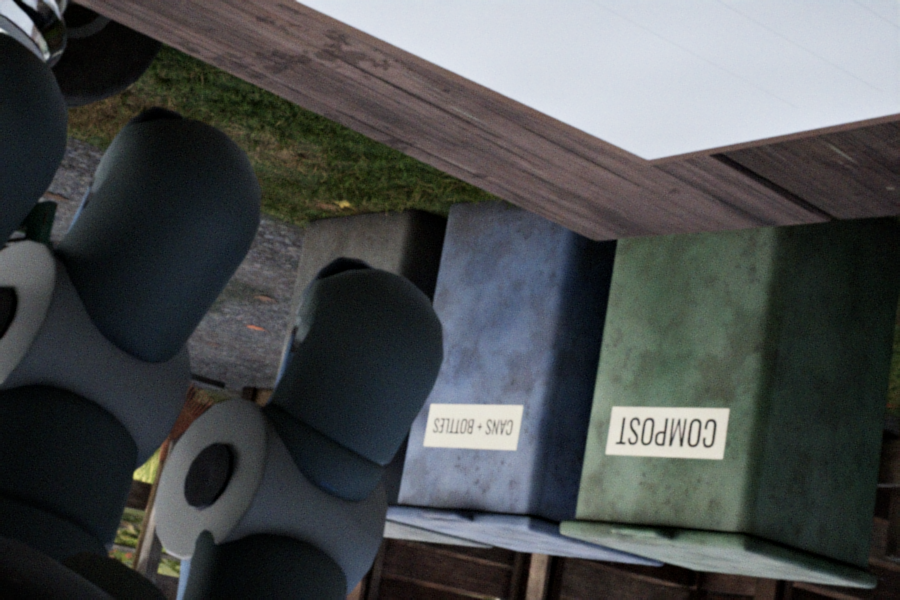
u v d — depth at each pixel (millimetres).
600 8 476
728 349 3199
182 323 217
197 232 213
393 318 225
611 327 3438
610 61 516
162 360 218
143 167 212
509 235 3744
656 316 3356
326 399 223
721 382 3189
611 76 528
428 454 3736
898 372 4852
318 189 3958
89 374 209
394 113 619
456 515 3535
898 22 450
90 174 4256
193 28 566
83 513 202
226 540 217
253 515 217
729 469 3117
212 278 217
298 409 223
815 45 476
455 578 7113
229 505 220
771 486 3108
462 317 3782
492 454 3587
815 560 3184
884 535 5790
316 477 223
